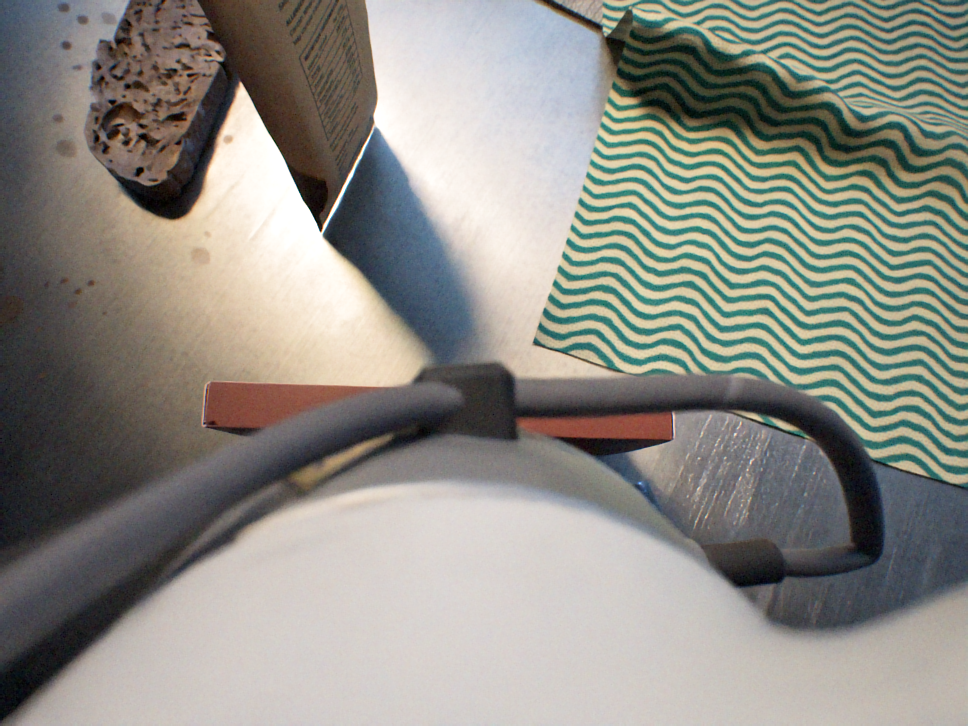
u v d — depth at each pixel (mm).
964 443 256
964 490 252
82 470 237
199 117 268
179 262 263
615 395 59
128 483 237
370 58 220
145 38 277
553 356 259
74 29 293
